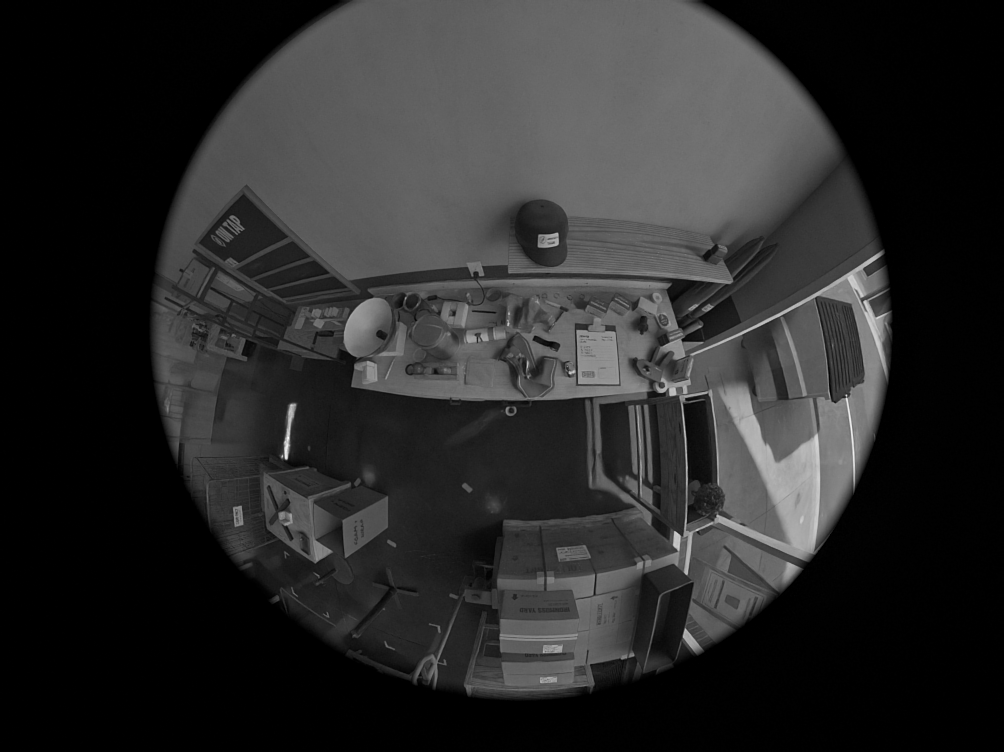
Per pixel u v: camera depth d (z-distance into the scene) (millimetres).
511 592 605
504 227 737
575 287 1093
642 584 567
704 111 256
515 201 626
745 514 1001
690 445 1029
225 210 295
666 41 141
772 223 488
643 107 302
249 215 391
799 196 318
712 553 903
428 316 830
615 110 327
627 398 1675
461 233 756
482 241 805
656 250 613
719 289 814
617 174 503
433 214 655
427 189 554
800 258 410
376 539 1144
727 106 215
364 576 923
